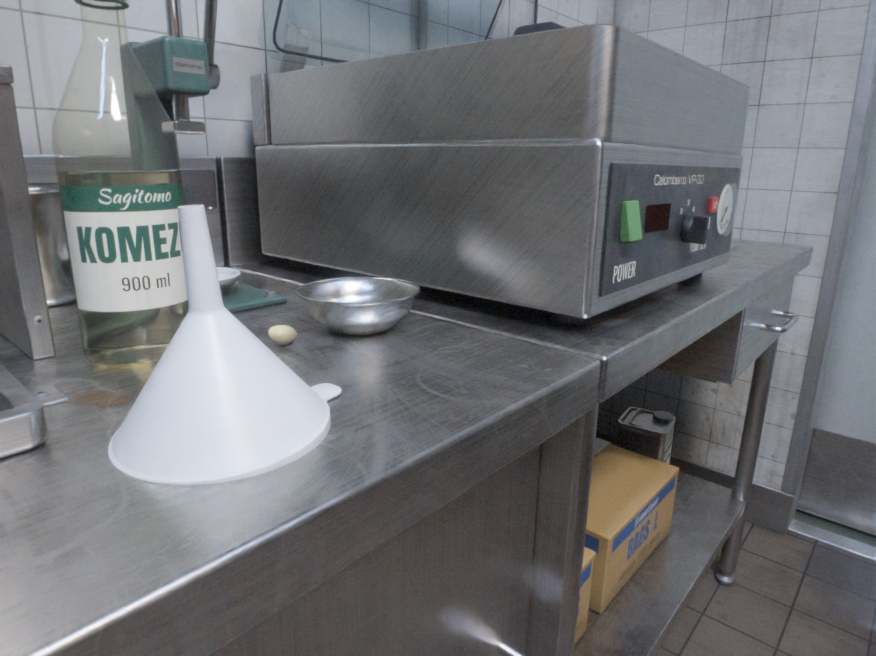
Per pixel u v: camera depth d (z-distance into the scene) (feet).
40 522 0.748
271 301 1.904
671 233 1.946
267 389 0.944
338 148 2.130
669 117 1.768
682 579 3.327
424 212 1.907
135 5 2.210
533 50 1.533
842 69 4.075
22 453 0.924
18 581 0.640
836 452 4.951
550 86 1.521
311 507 0.799
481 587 1.456
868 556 4.645
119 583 0.643
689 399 5.308
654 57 1.608
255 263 2.707
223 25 2.488
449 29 3.549
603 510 3.161
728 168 2.315
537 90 1.548
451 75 1.727
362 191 2.088
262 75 2.365
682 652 3.721
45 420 0.950
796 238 4.484
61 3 2.025
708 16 4.586
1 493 0.810
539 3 4.205
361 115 2.016
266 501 0.810
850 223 4.298
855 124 4.081
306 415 0.983
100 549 0.699
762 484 5.011
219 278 2.033
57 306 1.862
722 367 2.791
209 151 2.551
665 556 3.528
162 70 1.690
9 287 1.370
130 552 0.696
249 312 1.827
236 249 2.636
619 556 3.096
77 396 1.154
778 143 4.439
